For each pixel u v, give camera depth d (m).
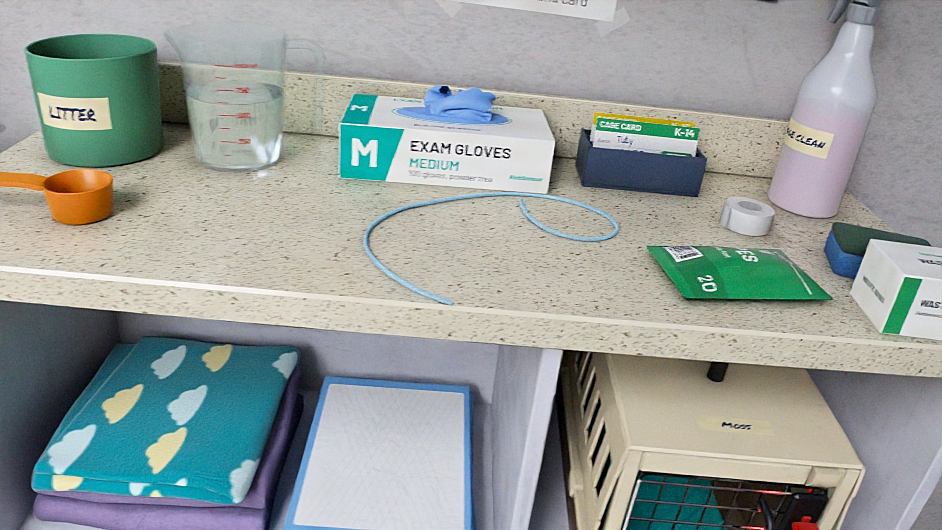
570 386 0.932
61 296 0.570
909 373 0.602
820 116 0.776
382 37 0.875
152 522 0.818
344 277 0.598
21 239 0.602
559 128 0.905
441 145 0.777
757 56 0.881
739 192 0.878
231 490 0.778
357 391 1.025
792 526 0.676
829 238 0.730
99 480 0.781
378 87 0.881
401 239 0.671
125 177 0.740
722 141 0.911
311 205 0.720
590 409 0.807
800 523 0.674
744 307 0.618
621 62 0.887
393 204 0.742
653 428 0.675
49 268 0.564
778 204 0.842
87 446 0.798
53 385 0.888
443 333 0.584
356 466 0.893
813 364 0.597
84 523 0.827
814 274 0.690
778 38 0.870
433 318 0.577
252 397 0.898
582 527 0.725
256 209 0.700
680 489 0.908
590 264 0.663
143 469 0.776
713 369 0.748
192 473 0.778
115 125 0.741
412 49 0.882
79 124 0.726
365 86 0.880
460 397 1.035
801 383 0.763
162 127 0.889
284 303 0.572
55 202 0.619
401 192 0.772
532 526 0.875
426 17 0.863
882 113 0.914
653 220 0.771
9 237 0.603
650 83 0.899
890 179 0.958
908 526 0.732
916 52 0.874
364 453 0.915
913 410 0.727
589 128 0.904
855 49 0.751
